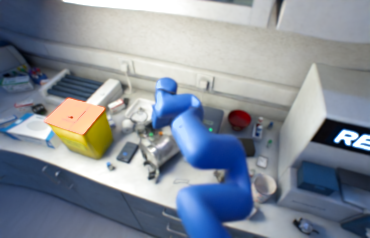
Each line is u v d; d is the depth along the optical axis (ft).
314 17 1.499
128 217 4.048
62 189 4.288
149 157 2.752
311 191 2.249
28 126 3.098
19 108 3.498
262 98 3.286
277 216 2.498
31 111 3.619
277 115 3.557
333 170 2.234
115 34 3.483
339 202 2.182
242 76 3.278
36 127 3.088
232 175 1.563
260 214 2.516
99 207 4.298
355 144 1.945
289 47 2.766
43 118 3.224
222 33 2.922
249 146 3.078
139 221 3.987
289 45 2.747
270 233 2.357
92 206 4.486
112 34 3.501
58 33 3.851
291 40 2.692
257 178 2.595
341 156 2.122
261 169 2.964
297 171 2.414
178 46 3.282
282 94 3.124
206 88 3.451
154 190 2.703
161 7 1.814
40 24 3.834
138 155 3.071
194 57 3.333
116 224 5.018
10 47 4.188
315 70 2.370
